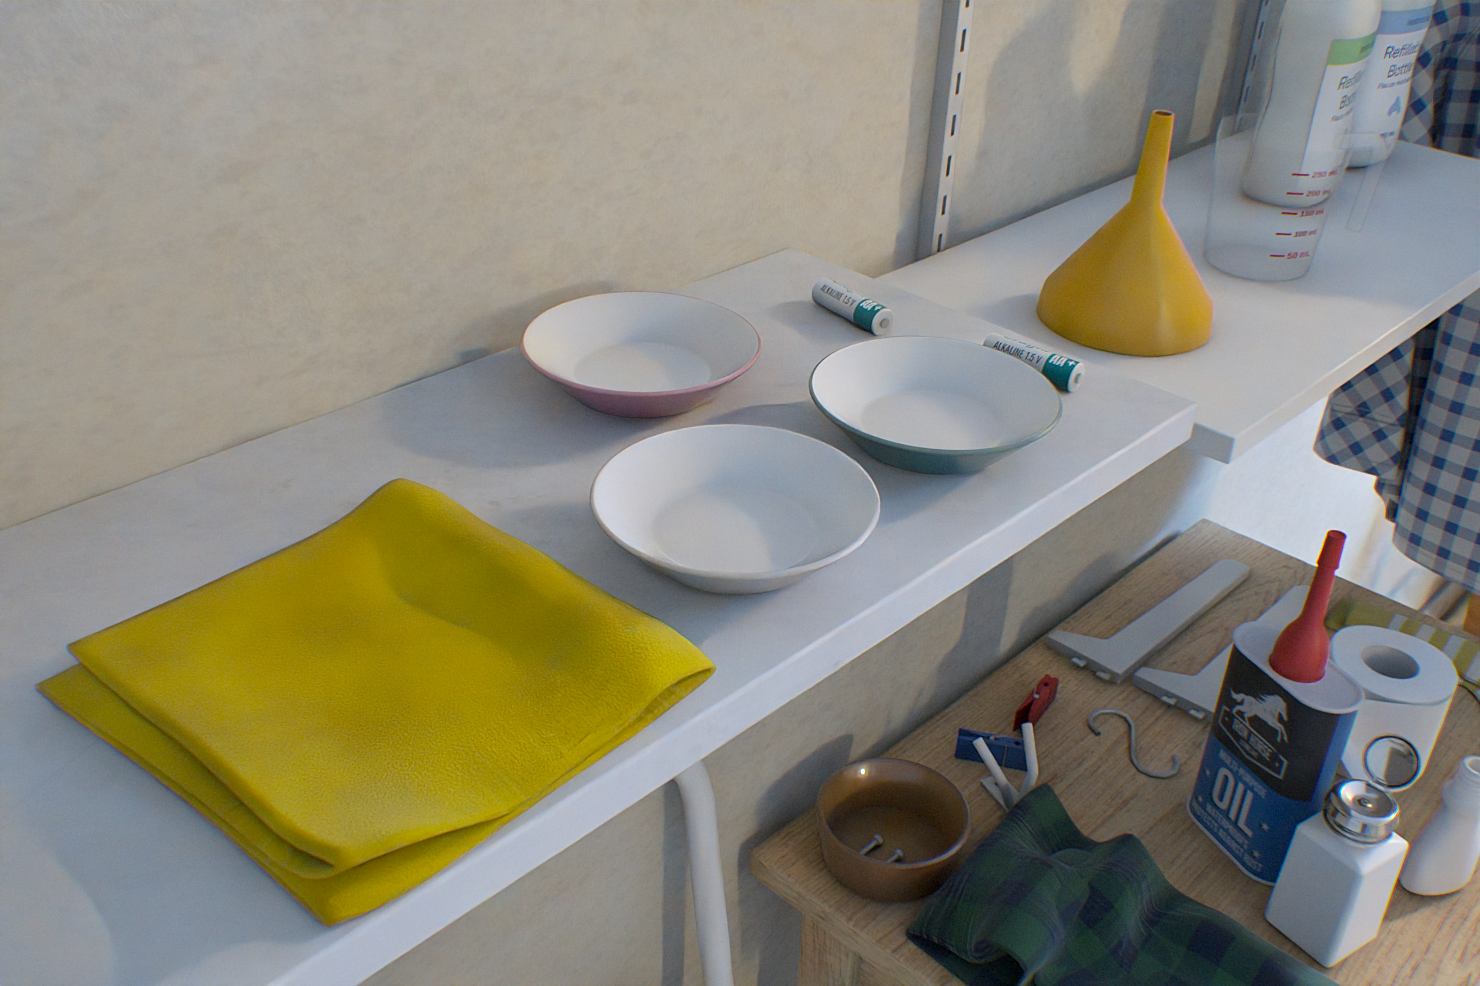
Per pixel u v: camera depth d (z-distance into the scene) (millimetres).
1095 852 1016
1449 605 2618
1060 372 659
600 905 938
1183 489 1418
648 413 616
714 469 565
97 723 427
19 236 496
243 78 533
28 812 408
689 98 707
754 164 761
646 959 1009
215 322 565
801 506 552
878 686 1104
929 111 858
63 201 502
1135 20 992
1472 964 966
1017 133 939
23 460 529
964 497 579
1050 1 906
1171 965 947
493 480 577
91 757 429
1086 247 797
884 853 1026
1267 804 996
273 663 456
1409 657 1119
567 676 451
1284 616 1290
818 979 1084
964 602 1156
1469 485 1336
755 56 729
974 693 1197
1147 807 1087
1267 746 985
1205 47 1084
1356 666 1104
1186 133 1117
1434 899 1016
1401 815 1089
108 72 496
